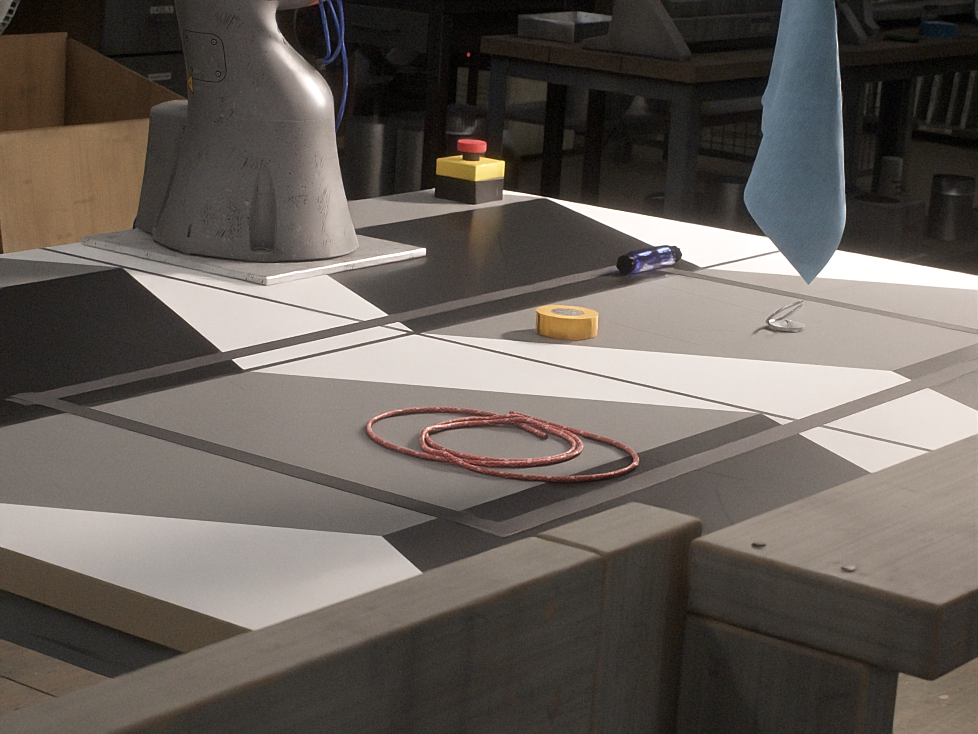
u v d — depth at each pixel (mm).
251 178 2829
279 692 1015
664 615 1253
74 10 8340
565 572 1172
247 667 1017
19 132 4739
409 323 2610
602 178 9308
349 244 2904
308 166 2853
